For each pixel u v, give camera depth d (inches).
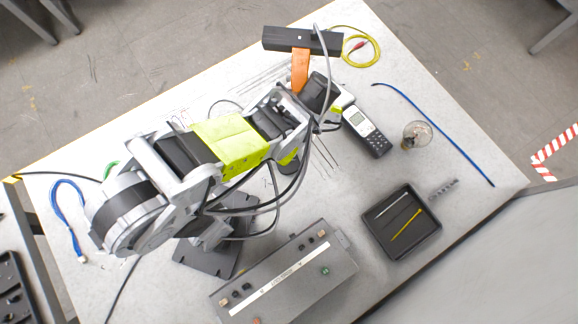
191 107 28.00
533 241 17.49
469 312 15.05
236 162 12.63
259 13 72.91
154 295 23.03
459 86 67.02
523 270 15.39
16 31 70.80
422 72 29.34
